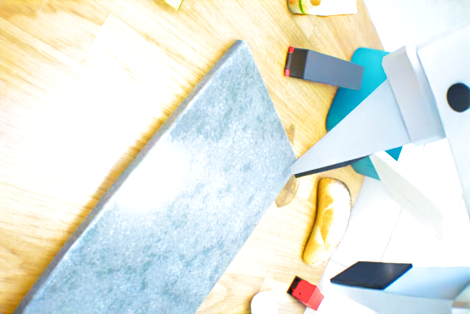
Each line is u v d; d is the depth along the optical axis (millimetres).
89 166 258
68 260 248
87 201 265
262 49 361
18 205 225
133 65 262
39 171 231
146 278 311
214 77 305
